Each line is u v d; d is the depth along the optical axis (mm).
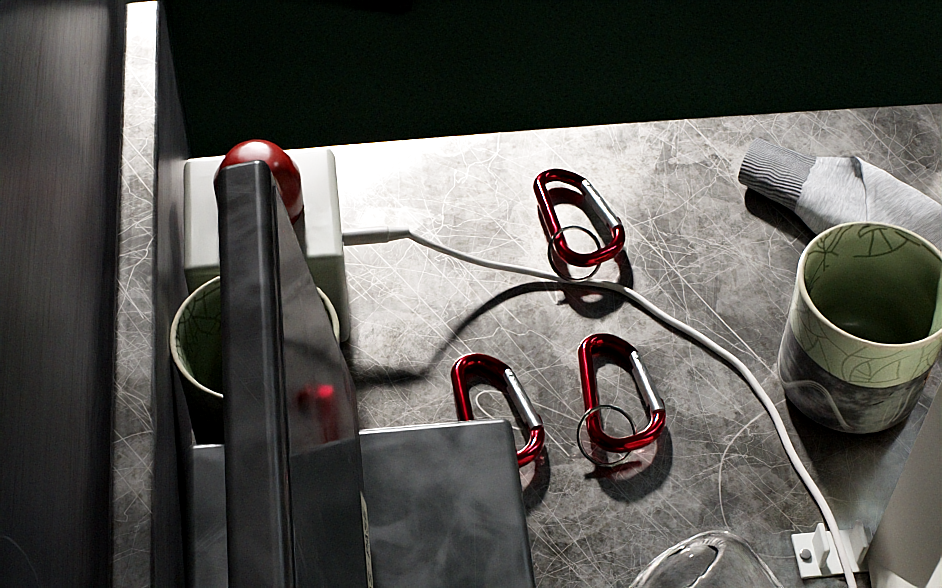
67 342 611
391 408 804
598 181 885
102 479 668
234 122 2194
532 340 824
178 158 846
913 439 777
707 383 803
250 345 519
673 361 812
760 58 2217
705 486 768
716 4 2287
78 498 607
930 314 750
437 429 711
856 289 781
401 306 841
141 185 738
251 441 497
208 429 748
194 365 754
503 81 2213
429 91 2209
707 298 834
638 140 902
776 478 769
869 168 860
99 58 755
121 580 618
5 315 501
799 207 850
